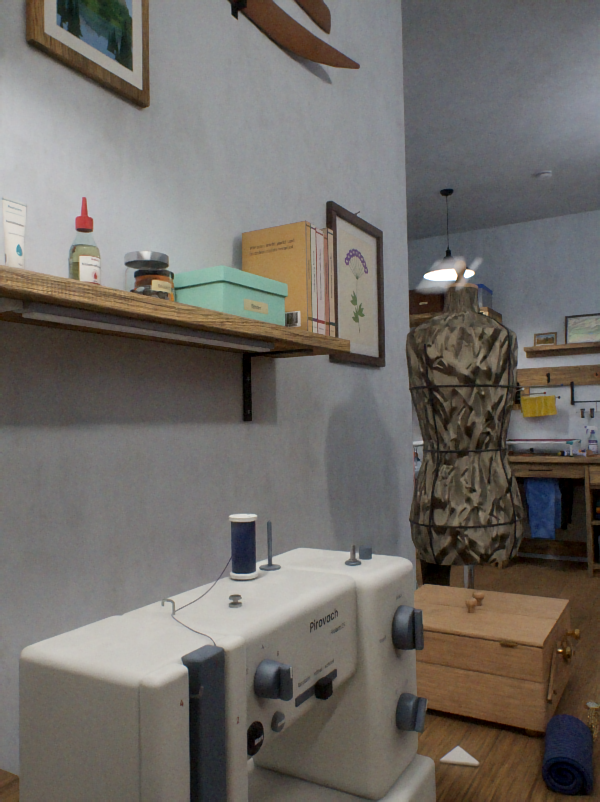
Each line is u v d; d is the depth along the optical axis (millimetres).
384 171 2105
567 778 765
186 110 1257
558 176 4588
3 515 890
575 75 3231
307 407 1620
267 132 1505
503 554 1521
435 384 1501
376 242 2007
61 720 412
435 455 1537
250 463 1399
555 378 5462
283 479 1512
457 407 1501
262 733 469
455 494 1485
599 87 3354
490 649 923
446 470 1510
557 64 3127
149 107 1168
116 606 1059
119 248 1093
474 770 817
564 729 827
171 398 1191
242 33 1431
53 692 416
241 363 1384
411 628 638
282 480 1508
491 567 5209
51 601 952
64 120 1004
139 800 379
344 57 1703
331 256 1382
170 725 382
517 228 5669
